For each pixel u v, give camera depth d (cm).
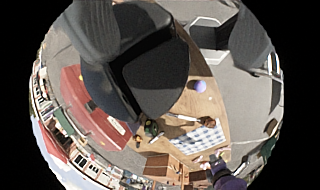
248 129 95.0
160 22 7.9
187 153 37.6
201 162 41.2
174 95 11.9
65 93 17.7
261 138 91.0
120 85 14.4
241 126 97.2
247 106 80.9
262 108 69.8
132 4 6.8
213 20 38.9
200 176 49.8
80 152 670.5
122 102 14.8
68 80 15.5
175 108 27.0
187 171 43.5
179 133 31.8
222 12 41.5
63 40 98.2
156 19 7.7
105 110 17.3
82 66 13.5
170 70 10.4
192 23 46.0
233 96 83.3
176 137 33.0
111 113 17.1
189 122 28.3
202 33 47.8
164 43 9.3
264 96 61.6
